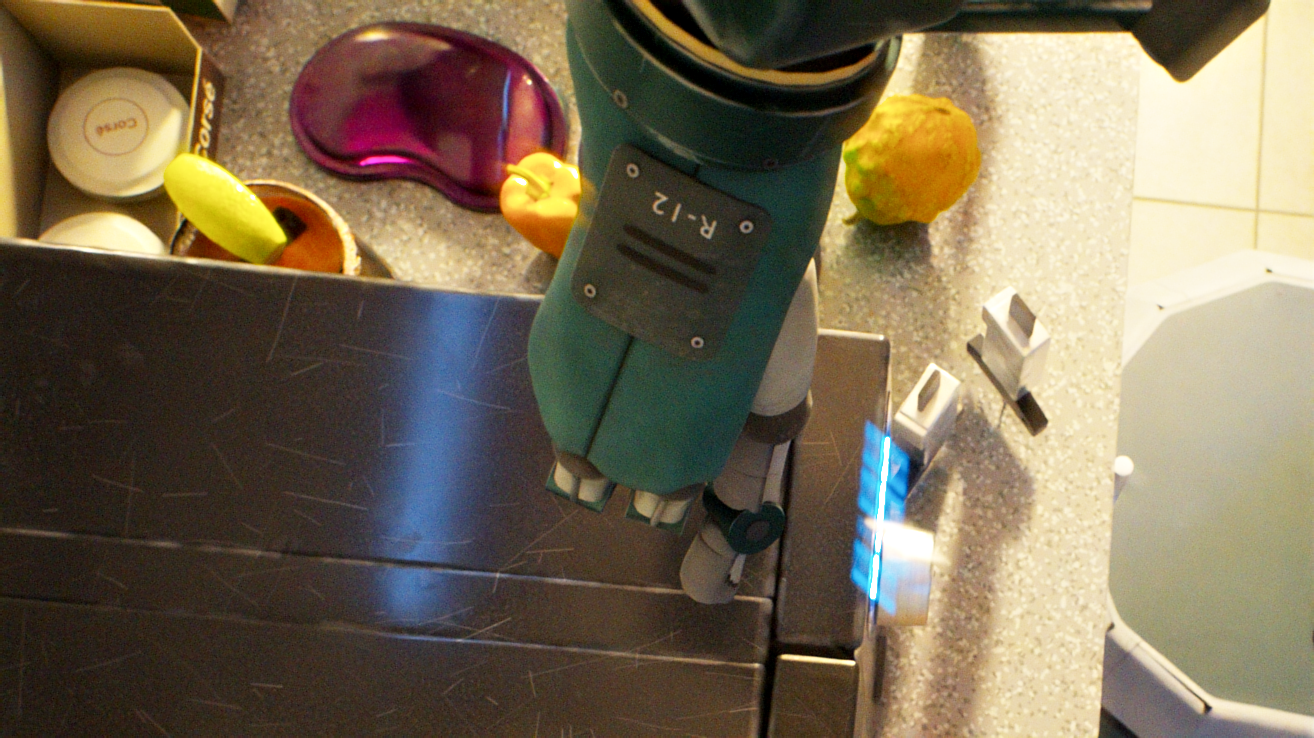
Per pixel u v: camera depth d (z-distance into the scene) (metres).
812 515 0.512
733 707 0.496
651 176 0.307
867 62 0.290
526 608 0.499
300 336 0.512
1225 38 0.304
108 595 0.492
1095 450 0.804
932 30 0.308
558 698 0.494
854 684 0.502
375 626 0.495
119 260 0.513
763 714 0.505
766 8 0.256
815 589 0.507
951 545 0.790
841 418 0.519
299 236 0.692
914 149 0.756
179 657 0.490
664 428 0.348
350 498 0.502
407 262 0.802
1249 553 1.470
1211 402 1.497
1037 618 0.785
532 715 0.492
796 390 0.368
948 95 0.838
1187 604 1.457
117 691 0.487
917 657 0.778
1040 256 0.823
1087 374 0.812
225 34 0.821
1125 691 1.477
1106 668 1.475
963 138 0.764
